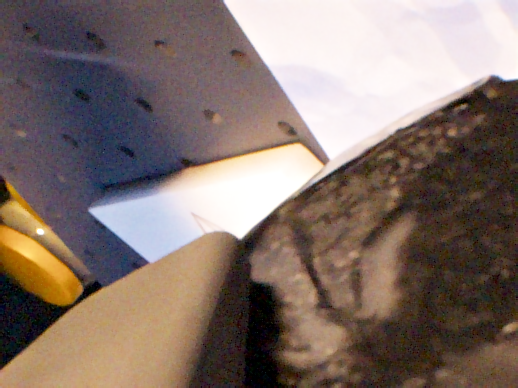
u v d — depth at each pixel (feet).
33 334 3.296
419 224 0.262
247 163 1.152
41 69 1.258
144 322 0.241
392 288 0.254
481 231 0.257
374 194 0.273
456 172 0.268
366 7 0.882
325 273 0.266
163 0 1.023
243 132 1.142
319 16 0.922
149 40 1.091
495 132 0.273
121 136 1.291
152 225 1.354
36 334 3.303
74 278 2.820
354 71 0.958
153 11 1.046
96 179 1.427
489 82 0.298
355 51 0.935
